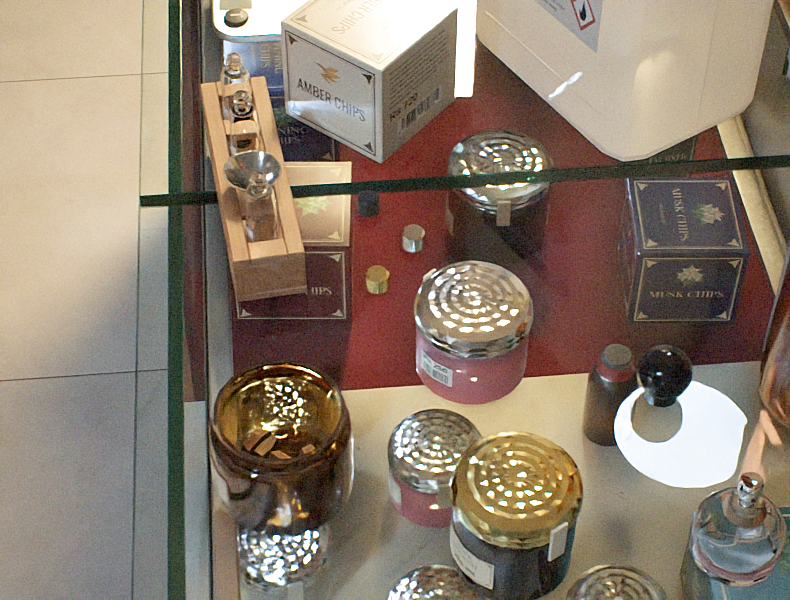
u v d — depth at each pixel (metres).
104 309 2.184
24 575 1.899
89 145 2.406
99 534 1.939
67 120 2.444
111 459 2.015
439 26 1.076
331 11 1.082
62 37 2.578
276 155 1.051
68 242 2.270
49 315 2.176
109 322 2.169
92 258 2.249
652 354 0.941
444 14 1.080
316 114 1.110
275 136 1.063
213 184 1.103
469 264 0.955
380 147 1.088
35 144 2.407
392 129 1.088
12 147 2.402
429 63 1.088
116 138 2.417
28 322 2.168
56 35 2.582
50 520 1.952
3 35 2.581
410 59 1.065
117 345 2.141
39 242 2.269
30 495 1.977
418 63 1.076
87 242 2.270
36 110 2.459
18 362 2.120
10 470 2.002
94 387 2.093
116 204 2.322
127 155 2.392
